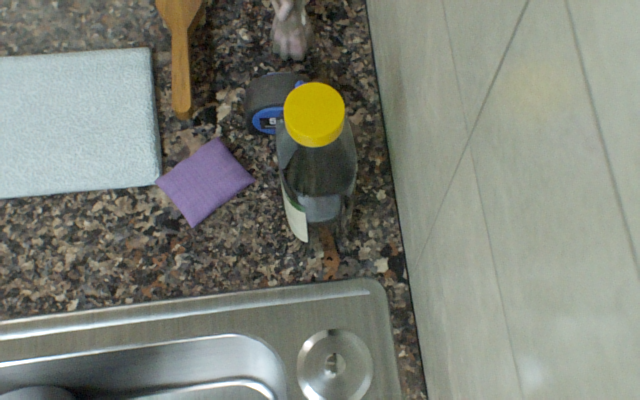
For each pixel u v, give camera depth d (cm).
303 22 68.4
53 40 76.2
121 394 81.2
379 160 71.9
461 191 42.6
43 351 65.0
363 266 68.1
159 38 76.5
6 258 68.2
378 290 66.9
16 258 68.2
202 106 73.8
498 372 38.8
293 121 49.9
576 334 26.9
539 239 29.7
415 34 51.9
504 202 34.1
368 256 68.4
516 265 33.3
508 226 33.8
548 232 28.6
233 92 74.4
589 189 24.3
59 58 74.2
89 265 68.0
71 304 66.7
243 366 76.9
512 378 36.2
